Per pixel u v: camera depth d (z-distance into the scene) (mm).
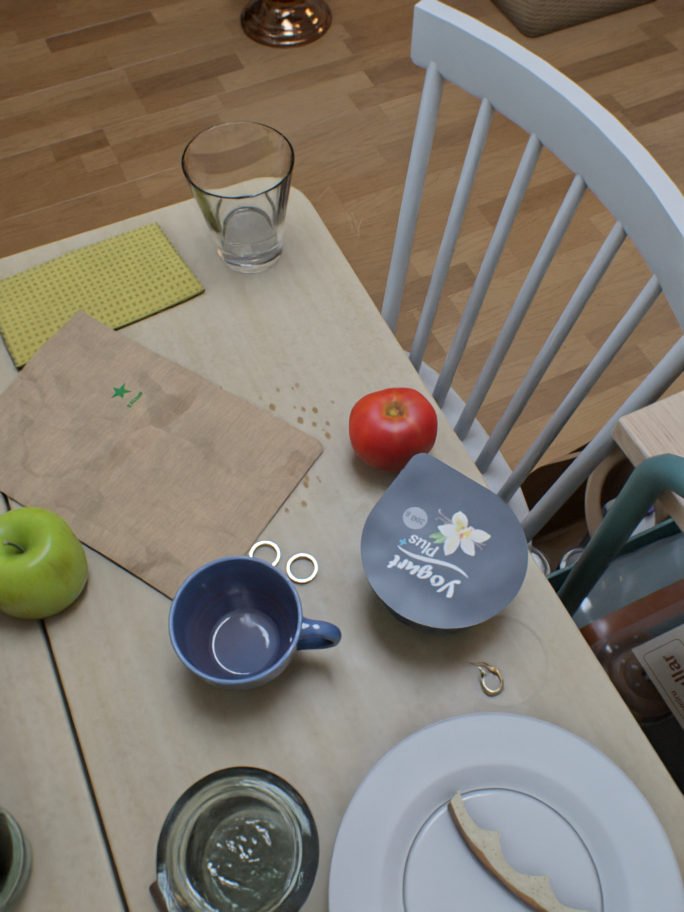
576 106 643
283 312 695
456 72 728
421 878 476
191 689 537
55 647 551
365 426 577
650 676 753
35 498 603
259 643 544
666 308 1641
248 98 1969
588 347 1594
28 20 2129
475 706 531
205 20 2124
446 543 523
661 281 611
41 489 606
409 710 530
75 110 1952
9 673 543
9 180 1835
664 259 602
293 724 526
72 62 2042
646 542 874
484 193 1805
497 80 699
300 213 753
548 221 1762
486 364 868
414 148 806
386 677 541
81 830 495
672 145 1878
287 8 2037
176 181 1830
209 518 593
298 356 672
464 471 618
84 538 586
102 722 527
